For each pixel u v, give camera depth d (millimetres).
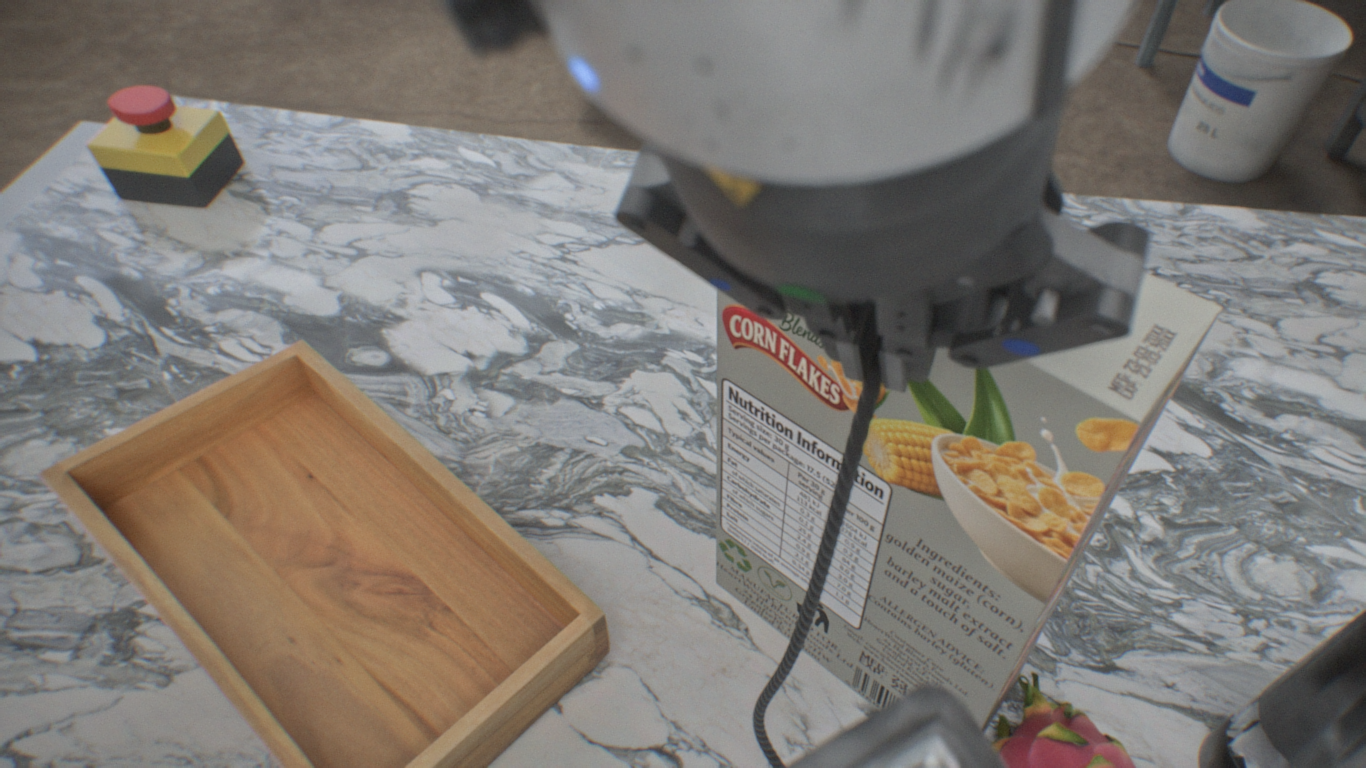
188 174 790
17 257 762
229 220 808
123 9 2676
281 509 610
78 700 537
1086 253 202
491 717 491
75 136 872
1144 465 695
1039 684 574
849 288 165
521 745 530
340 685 537
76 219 795
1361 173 2560
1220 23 2325
